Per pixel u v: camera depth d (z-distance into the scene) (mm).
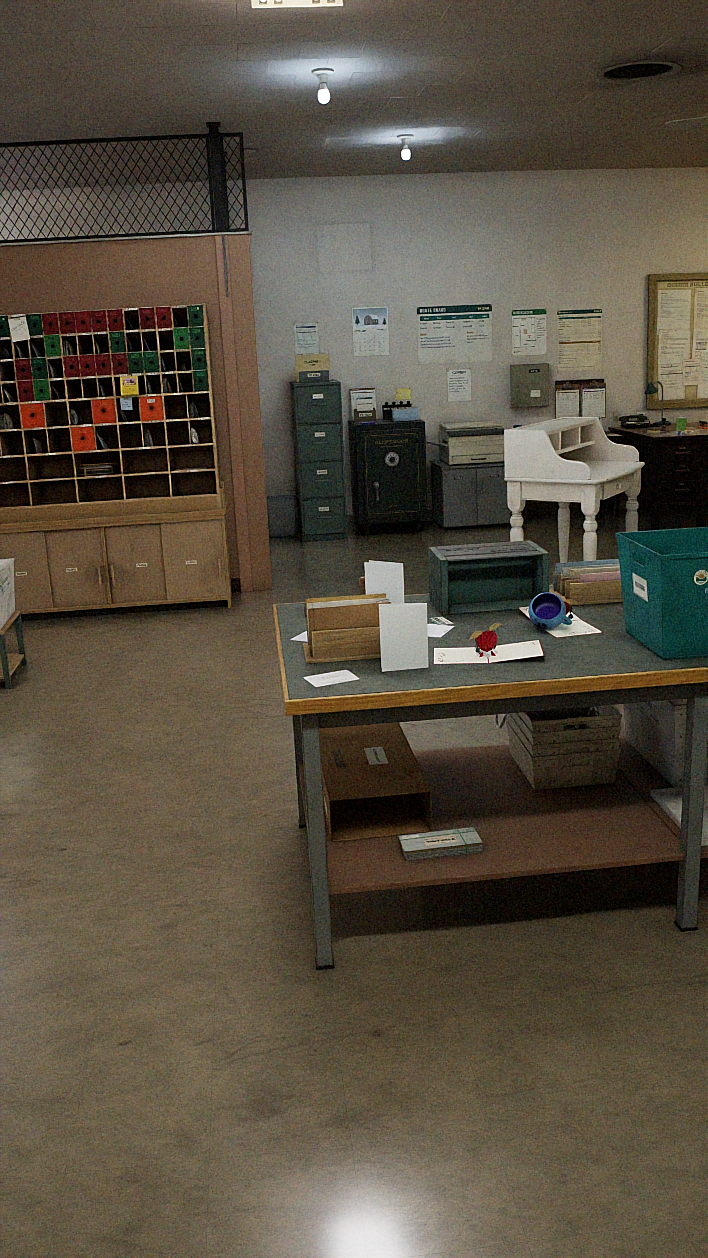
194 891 3257
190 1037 2557
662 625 2699
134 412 6789
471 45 4939
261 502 7054
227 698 5036
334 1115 2271
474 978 2742
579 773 3297
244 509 7041
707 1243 1885
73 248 6514
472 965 2800
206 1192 2071
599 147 7886
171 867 3415
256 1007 2665
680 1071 2347
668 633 2708
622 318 9322
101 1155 2180
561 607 3026
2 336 6231
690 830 2818
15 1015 2669
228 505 7037
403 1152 2154
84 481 6749
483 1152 2142
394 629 2727
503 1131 2198
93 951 2949
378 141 7297
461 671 2722
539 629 3070
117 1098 2352
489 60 5229
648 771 3395
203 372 6404
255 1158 2156
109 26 4357
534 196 8972
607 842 2939
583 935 2912
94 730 4692
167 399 6600
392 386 9281
